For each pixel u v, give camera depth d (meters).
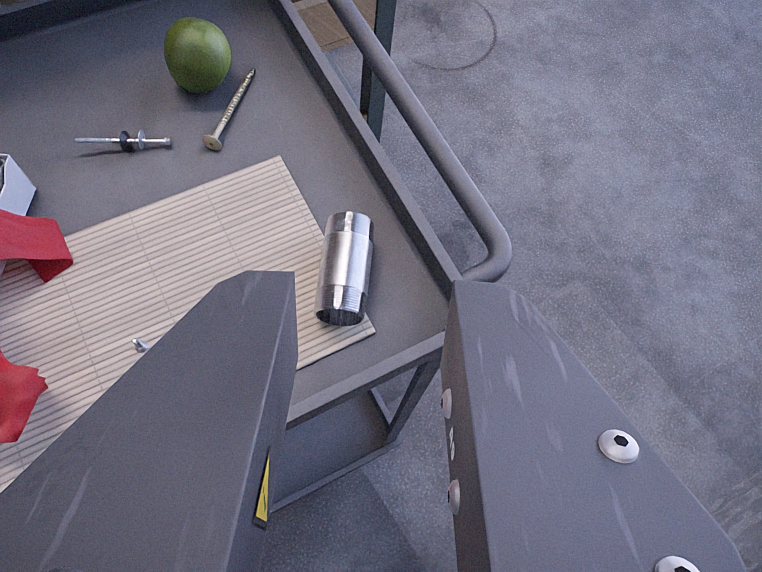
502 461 0.090
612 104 1.776
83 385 0.535
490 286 0.125
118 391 0.098
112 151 0.636
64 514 0.080
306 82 0.689
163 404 0.096
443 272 0.572
